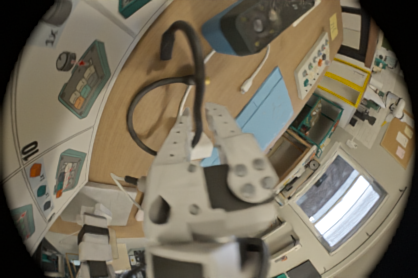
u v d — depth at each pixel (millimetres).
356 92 753
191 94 157
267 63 172
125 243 389
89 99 73
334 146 1260
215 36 91
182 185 55
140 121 147
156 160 72
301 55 188
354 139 1045
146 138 166
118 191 181
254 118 241
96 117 98
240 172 52
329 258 769
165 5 67
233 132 80
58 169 63
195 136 122
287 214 1480
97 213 168
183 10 85
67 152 71
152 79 123
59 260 247
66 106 51
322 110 1400
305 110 1718
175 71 129
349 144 1066
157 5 60
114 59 72
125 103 124
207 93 166
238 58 149
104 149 141
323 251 882
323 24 146
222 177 61
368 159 831
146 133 161
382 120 695
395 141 497
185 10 86
